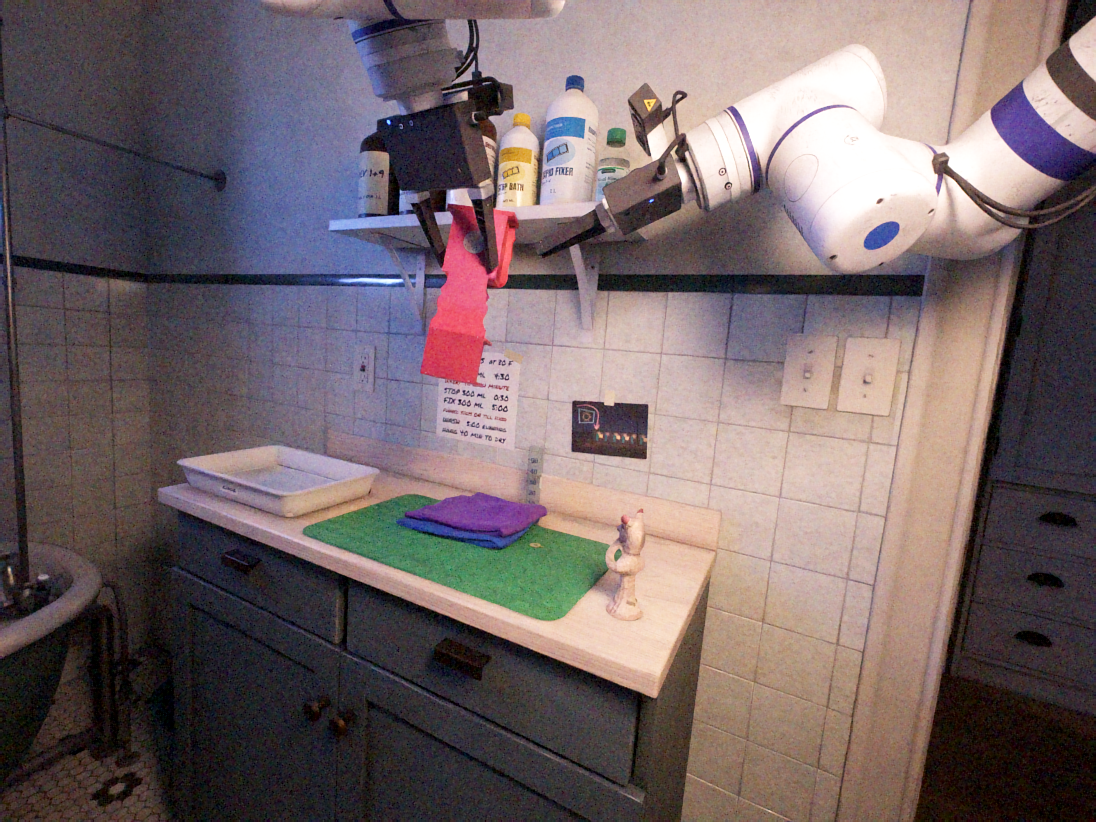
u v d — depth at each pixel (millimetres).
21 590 1171
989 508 1915
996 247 516
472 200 596
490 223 614
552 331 981
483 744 646
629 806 555
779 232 788
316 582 783
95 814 1195
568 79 818
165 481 1711
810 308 770
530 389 1012
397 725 730
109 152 1552
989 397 675
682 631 612
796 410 789
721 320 832
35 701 1051
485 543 777
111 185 1566
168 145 1565
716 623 872
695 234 847
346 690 765
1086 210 1727
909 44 696
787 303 784
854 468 758
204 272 1524
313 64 1242
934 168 455
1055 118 406
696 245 848
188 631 976
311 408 1330
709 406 851
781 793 842
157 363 1679
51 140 1433
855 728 771
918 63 693
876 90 494
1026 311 1812
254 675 892
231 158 1422
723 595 863
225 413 1516
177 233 1578
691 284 849
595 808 575
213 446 1559
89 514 1615
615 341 920
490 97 586
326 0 368
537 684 602
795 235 778
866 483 752
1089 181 1718
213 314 1508
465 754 672
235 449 1506
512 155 853
